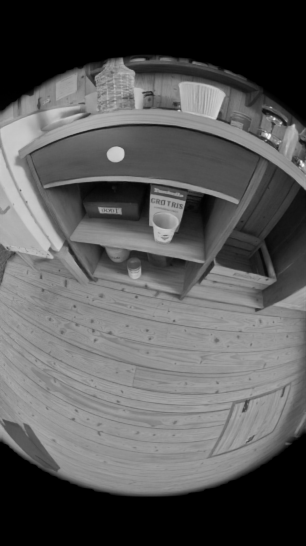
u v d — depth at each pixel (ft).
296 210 1.405
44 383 1.788
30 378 1.755
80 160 0.709
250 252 2.840
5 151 0.329
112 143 0.598
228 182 0.692
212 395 1.880
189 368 2.192
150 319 2.634
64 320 2.521
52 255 1.854
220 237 1.165
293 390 1.361
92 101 0.459
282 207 1.756
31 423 0.994
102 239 1.655
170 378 2.106
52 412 1.442
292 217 1.571
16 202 0.830
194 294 2.544
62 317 2.547
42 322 2.443
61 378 1.933
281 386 1.615
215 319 2.640
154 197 1.375
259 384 1.828
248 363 2.137
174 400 1.881
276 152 0.299
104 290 2.875
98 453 0.986
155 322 2.609
